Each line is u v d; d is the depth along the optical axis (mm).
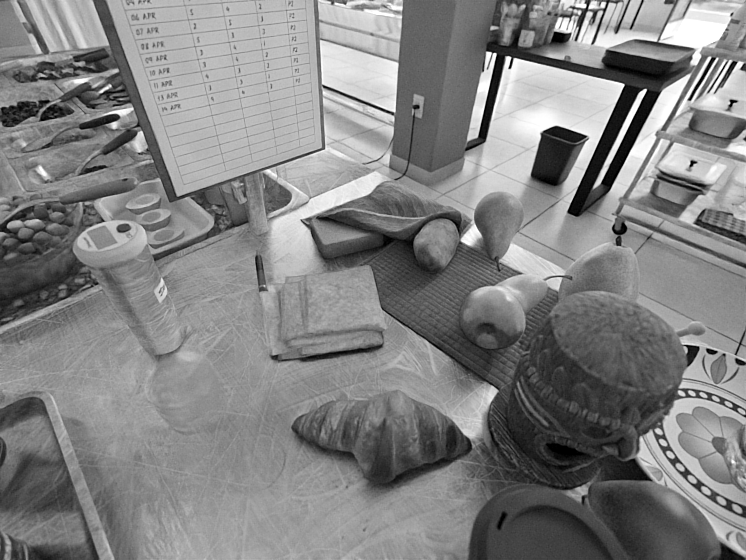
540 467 327
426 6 1905
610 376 231
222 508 305
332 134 2994
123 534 290
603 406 238
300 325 427
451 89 2096
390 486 321
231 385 386
